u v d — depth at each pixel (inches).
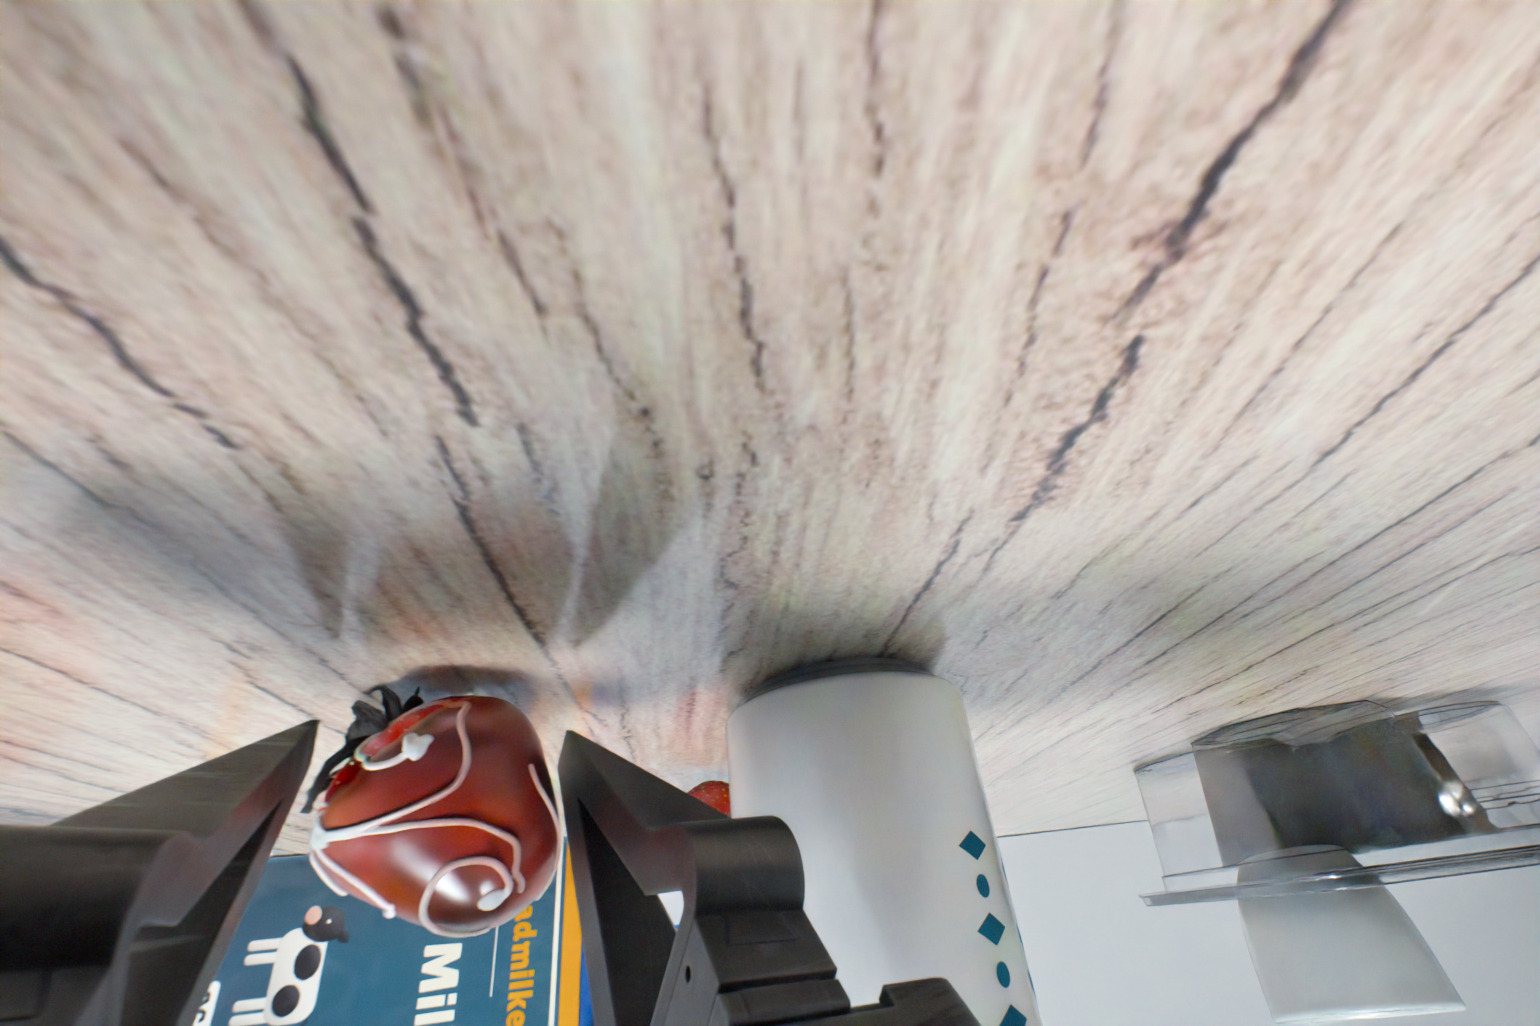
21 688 5.39
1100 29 2.15
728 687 7.27
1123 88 2.31
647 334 3.00
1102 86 2.30
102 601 4.41
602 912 5.31
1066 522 4.92
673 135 2.28
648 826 4.85
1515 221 2.99
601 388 3.26
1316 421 4.16
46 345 2.72
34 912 2.84
